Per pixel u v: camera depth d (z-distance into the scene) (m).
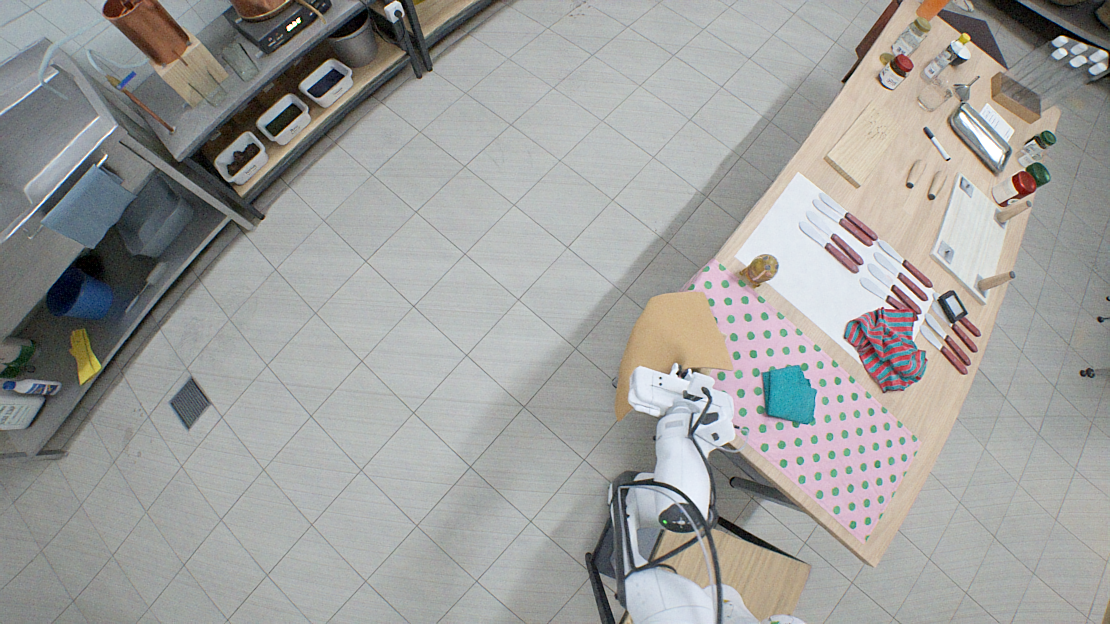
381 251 1.935
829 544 1.631
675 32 2.286
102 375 1.770
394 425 1.749
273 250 1.936
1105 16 2.192
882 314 0.973
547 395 1.786
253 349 1.819
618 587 0.554
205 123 1.405
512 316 1.866
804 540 1.639
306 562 1.601
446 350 1.828
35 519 1.581
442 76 2.185
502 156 2.060
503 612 1.572
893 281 1.014
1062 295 1.927
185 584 1.547
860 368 0.958
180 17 1.446
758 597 0.917
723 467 1.717
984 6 2.548
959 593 1.548
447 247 1.942
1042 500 1.645
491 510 1.672
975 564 1.579
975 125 1.162
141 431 1.711
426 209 1.988
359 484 1.687
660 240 1.959
